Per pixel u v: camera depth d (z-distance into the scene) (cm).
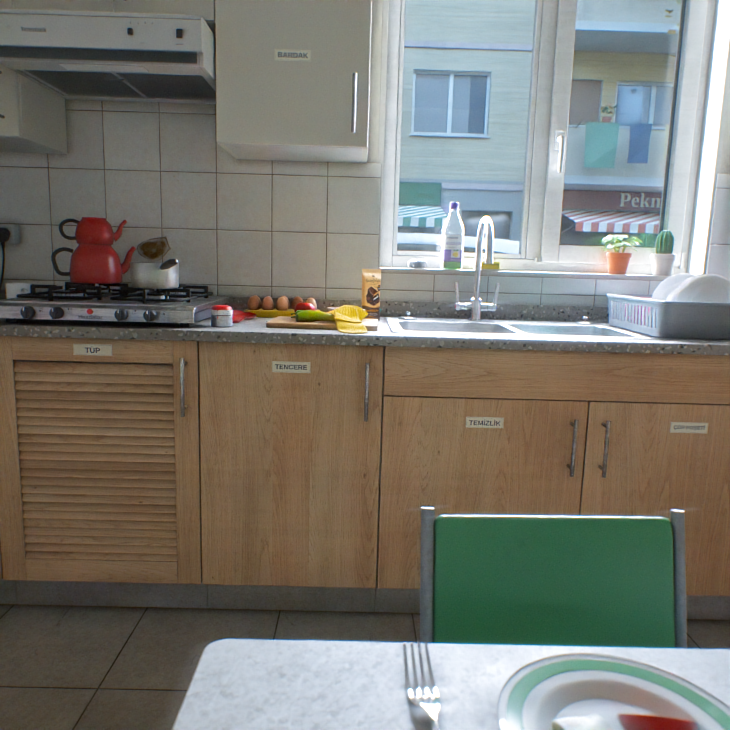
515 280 237.0
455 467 188.8
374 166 230.0
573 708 51.4
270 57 193.5
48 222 232.3
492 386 184.9
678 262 247.2
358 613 203.0
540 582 74.5
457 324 225.0
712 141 233.9
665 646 74.7
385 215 245.4
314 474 188.8
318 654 58.2
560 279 237.0
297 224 233.1
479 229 221.0
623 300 215.1
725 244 235.4
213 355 182.8
